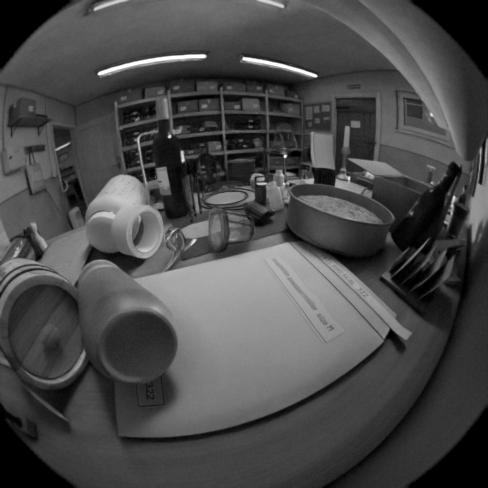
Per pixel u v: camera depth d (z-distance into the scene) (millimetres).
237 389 120
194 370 136
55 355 93
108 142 2339
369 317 173
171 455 70
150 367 95
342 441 71
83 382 111
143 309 93
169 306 201
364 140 2185
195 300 209
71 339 123
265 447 82
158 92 2057
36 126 833
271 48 1430
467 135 71
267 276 240
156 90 2023
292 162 3810
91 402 94
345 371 126
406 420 62
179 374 133
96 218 266
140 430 79
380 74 1284
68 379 93
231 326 177
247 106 2737
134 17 419
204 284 233
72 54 446
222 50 1482
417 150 1411
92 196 2663
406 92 1135
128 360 84
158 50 1167
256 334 167
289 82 2856
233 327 176
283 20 765
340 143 2678
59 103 1181
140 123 2191
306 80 2591
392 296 204
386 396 94
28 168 835
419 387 82
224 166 3485
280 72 2320
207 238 372
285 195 597
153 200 2949
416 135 1312
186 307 199
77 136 1983
